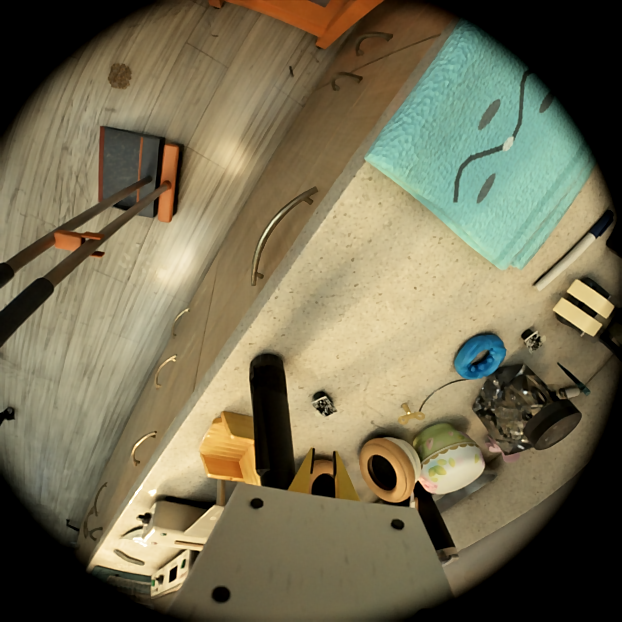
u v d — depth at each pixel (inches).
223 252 38.28
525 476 19.87
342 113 17.97
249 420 14.81
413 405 16.45
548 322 14.44
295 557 4.08
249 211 33.94
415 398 16.12
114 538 22.54
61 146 35.78
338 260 10.91
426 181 8.75
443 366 14.97
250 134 38.88
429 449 16.50
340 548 4.35
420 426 17.80
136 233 43.94
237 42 32.70
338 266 11.04
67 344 52.89
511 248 10.47
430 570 3.86
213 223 44.79
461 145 8.38
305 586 3.53
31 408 60.81
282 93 36.62
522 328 14.35
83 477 77.91
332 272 11.15
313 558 4.09
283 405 10.80
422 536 4.69
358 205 9.89
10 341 50.75
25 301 11.78
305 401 14.98
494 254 10.52
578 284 12.15
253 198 35.94
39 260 43.66
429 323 13.21
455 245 11.20
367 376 14.57
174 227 44.31
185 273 48.58
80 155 36.89
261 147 39.97
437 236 10.89
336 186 10.37
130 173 39.15
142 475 18.46
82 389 59.40
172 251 46.28
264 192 30.52
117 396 61.63
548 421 11.86
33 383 56.94
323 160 16.87
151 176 37.42
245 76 34.98
